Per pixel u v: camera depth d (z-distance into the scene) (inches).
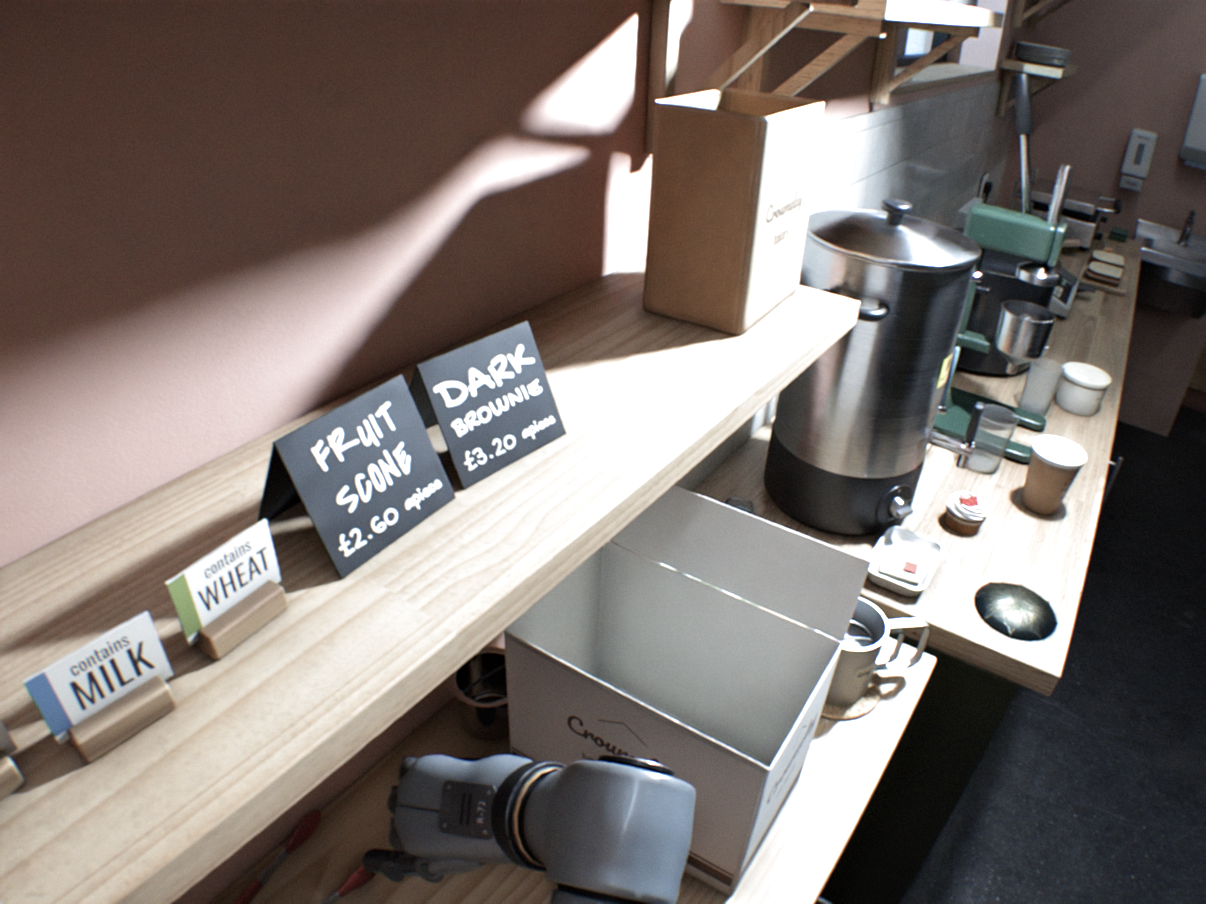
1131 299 85.90
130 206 16.82
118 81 15.53
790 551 28.40
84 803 11.71
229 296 19.88
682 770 25.39
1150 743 73.09
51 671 11.76
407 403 19.04
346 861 27.79
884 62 53.28
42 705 11.76
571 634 32.67
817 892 27.41
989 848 64.04
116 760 12.55
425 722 33.84
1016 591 41.11
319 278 22.13
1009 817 66.71
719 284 28.49
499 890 27.24
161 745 12.95
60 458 17.26
